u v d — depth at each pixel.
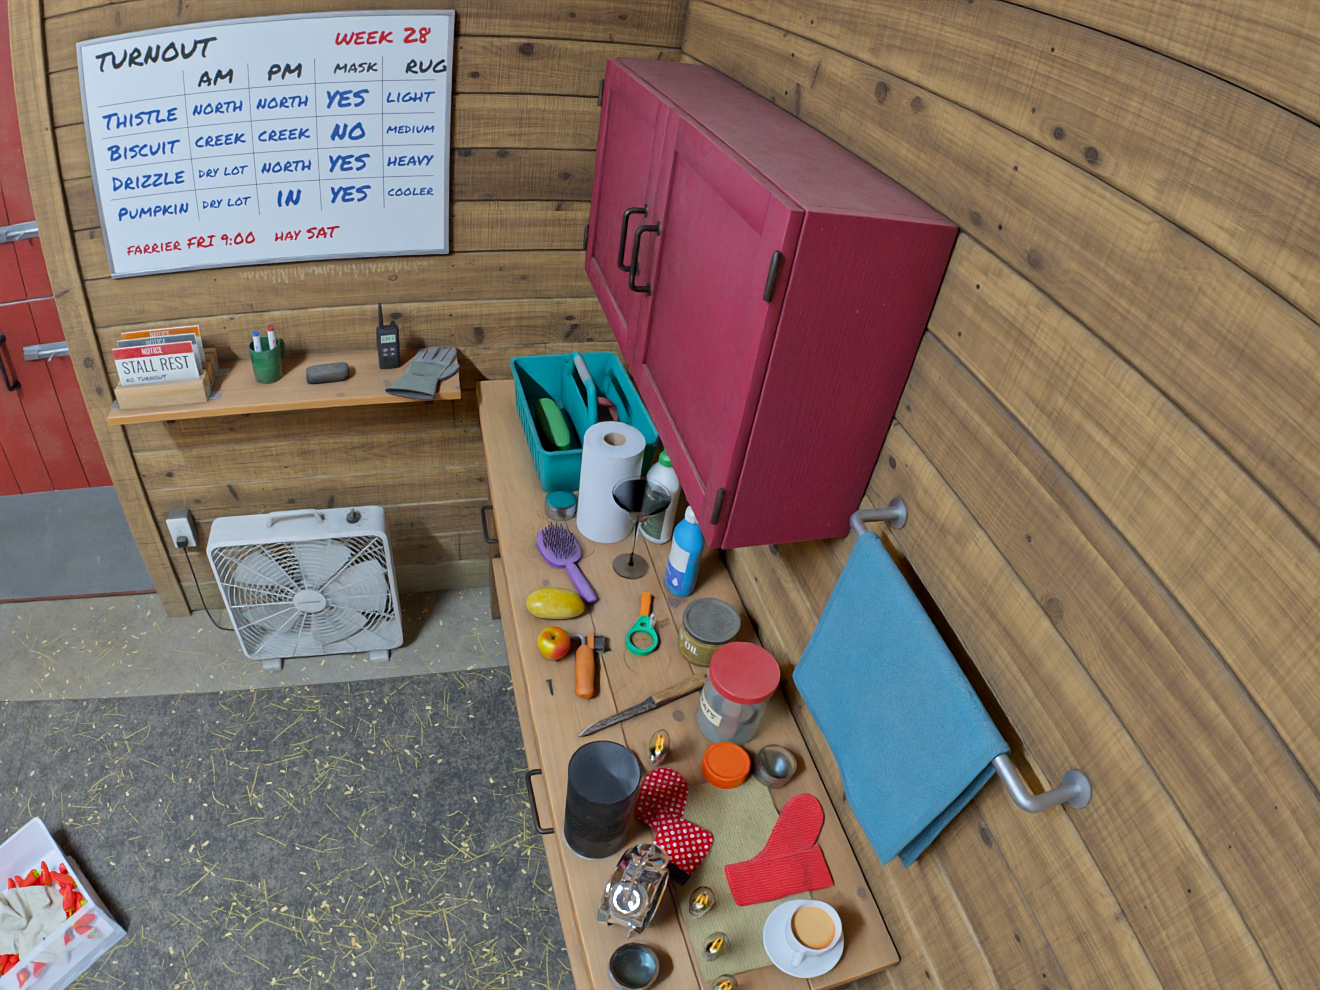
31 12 1.089
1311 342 0.443
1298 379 0.459
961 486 0.886
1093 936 0.669
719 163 0.934
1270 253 0.465
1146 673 0.625
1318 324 0.440
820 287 0.841
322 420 2.057
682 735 1.308
